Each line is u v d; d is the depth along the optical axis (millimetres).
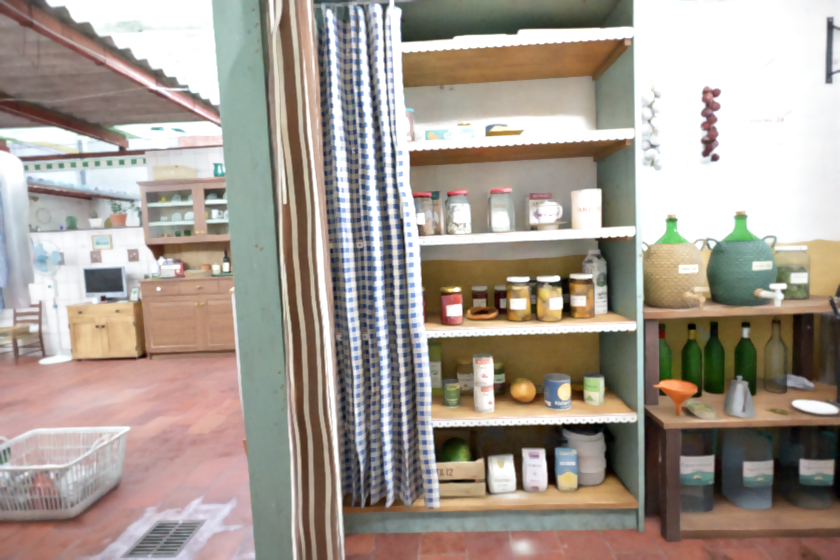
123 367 4499
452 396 1759
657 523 1710
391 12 1479
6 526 1884
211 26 2763
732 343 1976
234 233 1375
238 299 1391
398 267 1551
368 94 1514
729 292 1724
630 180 1603
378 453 1631
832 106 1881
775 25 1865
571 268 1982
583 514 1685
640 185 1561
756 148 1904
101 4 2565
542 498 1707
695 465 1689
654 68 1900
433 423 1667
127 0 2446
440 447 2073
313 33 1407
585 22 1781
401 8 1611
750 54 1879
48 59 3165
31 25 2395
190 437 2709
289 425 1321
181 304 4684
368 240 1550
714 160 1848
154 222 4941
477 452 1972
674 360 1994
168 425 2916
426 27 1762
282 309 1401
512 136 1572
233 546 1689
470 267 2001
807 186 1910
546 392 1716
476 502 1701
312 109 1347
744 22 1870
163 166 4732
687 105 1906
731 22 1872
